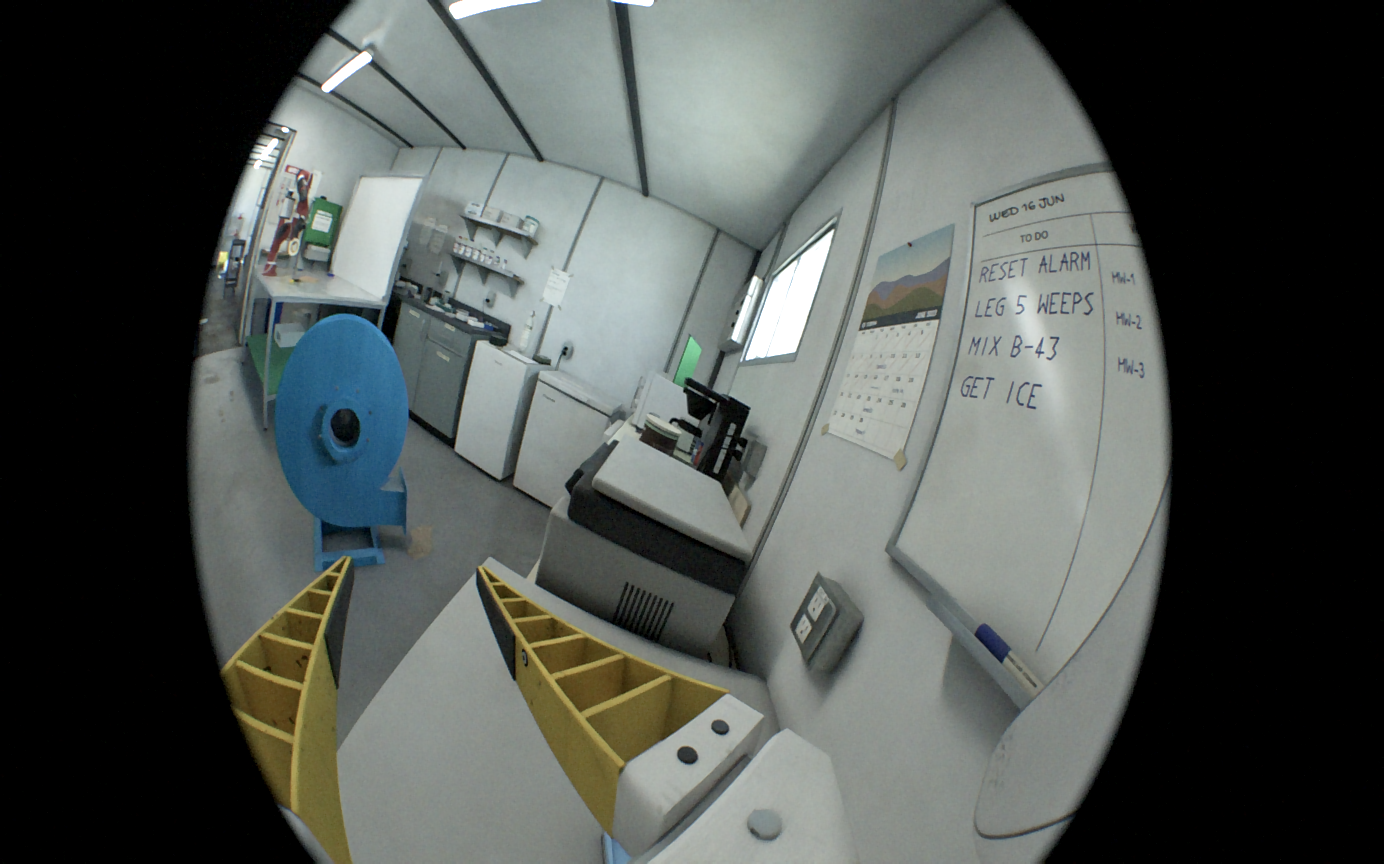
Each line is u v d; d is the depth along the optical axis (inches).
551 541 21.06
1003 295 9.14
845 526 20.51
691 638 22.93
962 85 9.21
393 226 62.77
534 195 92.00
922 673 9.99
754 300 75.69
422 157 80.88
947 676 8.54
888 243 23.13
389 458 38.57
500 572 19.35
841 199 37.74
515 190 90.84
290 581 17.87
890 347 20.42
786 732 2.09
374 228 61.44
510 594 4.26
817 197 50.70
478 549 60.35
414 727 7.49
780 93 35.46
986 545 8.61
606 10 26.05
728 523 25.35
